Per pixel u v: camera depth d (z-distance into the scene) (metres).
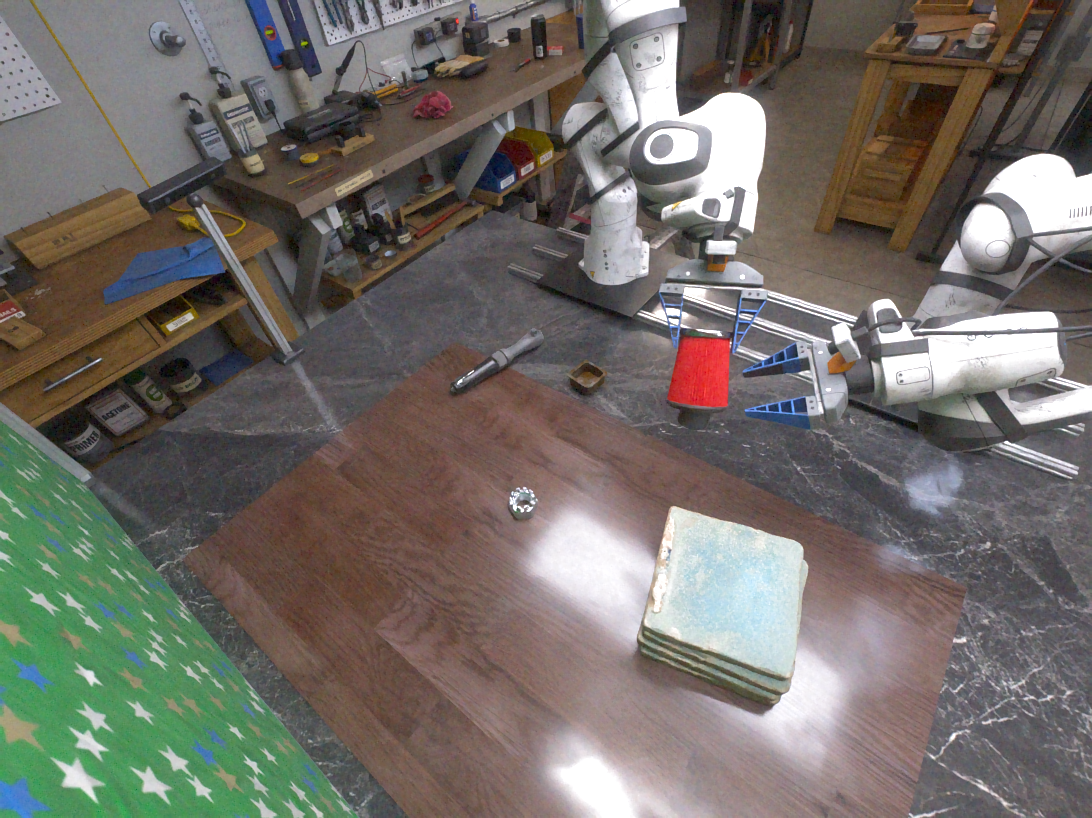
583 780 0.650
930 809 0.606
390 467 1.011
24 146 1.472
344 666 0.767
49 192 1.552
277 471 1.033
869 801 0.613
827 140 3.703
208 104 1.776
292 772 0.584
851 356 0.624
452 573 0.852
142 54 1.591
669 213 0.680
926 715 0.665
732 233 0.688
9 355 1.219
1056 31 3.917
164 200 0.928
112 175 1.651
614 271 1.294
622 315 1.272
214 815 0.368
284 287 2.262
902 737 0.652
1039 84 4.056
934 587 0.772
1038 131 3.518
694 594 0.698
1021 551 0.800
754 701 0.692
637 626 0.770
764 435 0.990
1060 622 0.728
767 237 2.924
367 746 0.695
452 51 2.449
